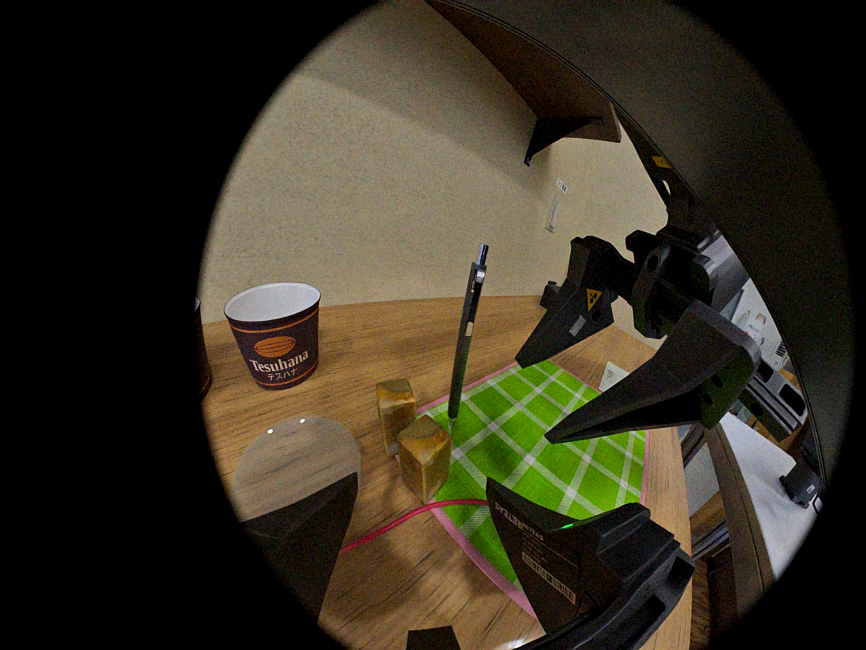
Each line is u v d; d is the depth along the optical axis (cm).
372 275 30.0
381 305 31.6
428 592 6.6
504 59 24.0
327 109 13.0
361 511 8.5
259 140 8.2
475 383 23.3
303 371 12.9
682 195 7.7
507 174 44.3
